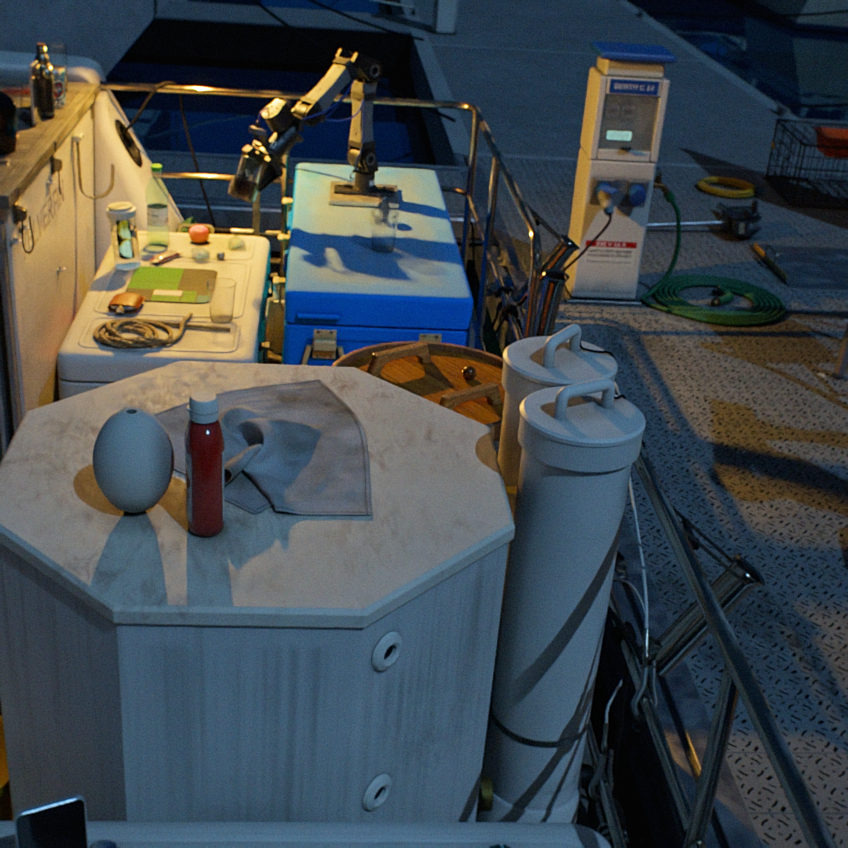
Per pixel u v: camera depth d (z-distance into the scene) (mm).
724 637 1502
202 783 1650
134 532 1659
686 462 3649
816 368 4365
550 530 1838
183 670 1563
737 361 4371
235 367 2156
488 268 3736
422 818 1861
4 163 3036
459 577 1692
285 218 4267
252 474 1793
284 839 1569
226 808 1674
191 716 1597
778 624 2934
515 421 2007
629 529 3280
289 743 1629
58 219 3426
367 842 1578
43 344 3286
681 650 1924
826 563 3197
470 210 4222
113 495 1651
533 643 1934
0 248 2838
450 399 2409
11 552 1657
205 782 1650
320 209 3687
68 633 1618
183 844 1553
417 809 1838
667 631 1941
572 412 1825
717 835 2335
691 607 1922
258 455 1821
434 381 2579
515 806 2084
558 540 1840
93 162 3933
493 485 1845
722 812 2360
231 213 5586
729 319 4687
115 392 2035
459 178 6273
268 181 3489
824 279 5218
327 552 1648
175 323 3210
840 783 2456
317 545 1662
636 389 4093
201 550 1631
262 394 2064
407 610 1618
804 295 5049
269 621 1530
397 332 3131
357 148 3741
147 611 1511
